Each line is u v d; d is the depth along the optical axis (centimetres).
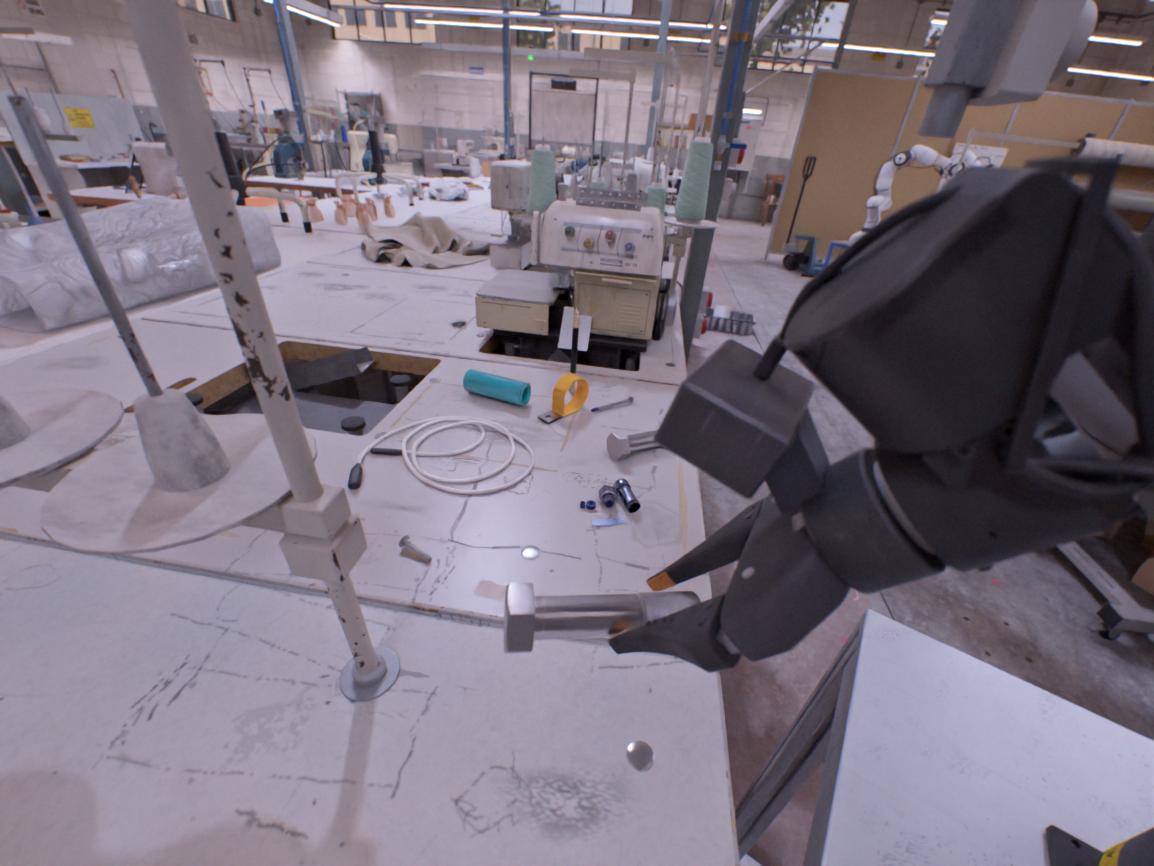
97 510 24.8
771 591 18.1
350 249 163.7
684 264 556.0
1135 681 129.4
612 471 64.7
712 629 19.6
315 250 163.8
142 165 246.0
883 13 777.2
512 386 75.9
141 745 32.6
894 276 12.4
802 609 17.9
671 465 67.0
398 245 156.9
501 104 924.3
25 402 33.0
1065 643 139.0
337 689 37.1
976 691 40.0
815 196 569.1
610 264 91.4
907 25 781.3
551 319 102.1
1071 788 33.8
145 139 675.3
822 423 246.0
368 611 43.4
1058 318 11.1
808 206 576.0
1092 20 27.9
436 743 34.4
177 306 105.5
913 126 518.5
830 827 31.0
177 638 39.5
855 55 812.4
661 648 23.3
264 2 837.7
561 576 48.6
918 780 33.7
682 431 18.4
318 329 99.8
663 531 55.4
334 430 80.3
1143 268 10.6
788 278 536.9
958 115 32.2
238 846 28.5
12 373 74.8
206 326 97.4
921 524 15.6
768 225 940.5
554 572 49.0
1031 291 11.5
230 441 30.9
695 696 39.0
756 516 26.1
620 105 899.8
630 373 92.7
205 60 720.5
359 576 46.6
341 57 914.5
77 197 231.2
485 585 46.8
